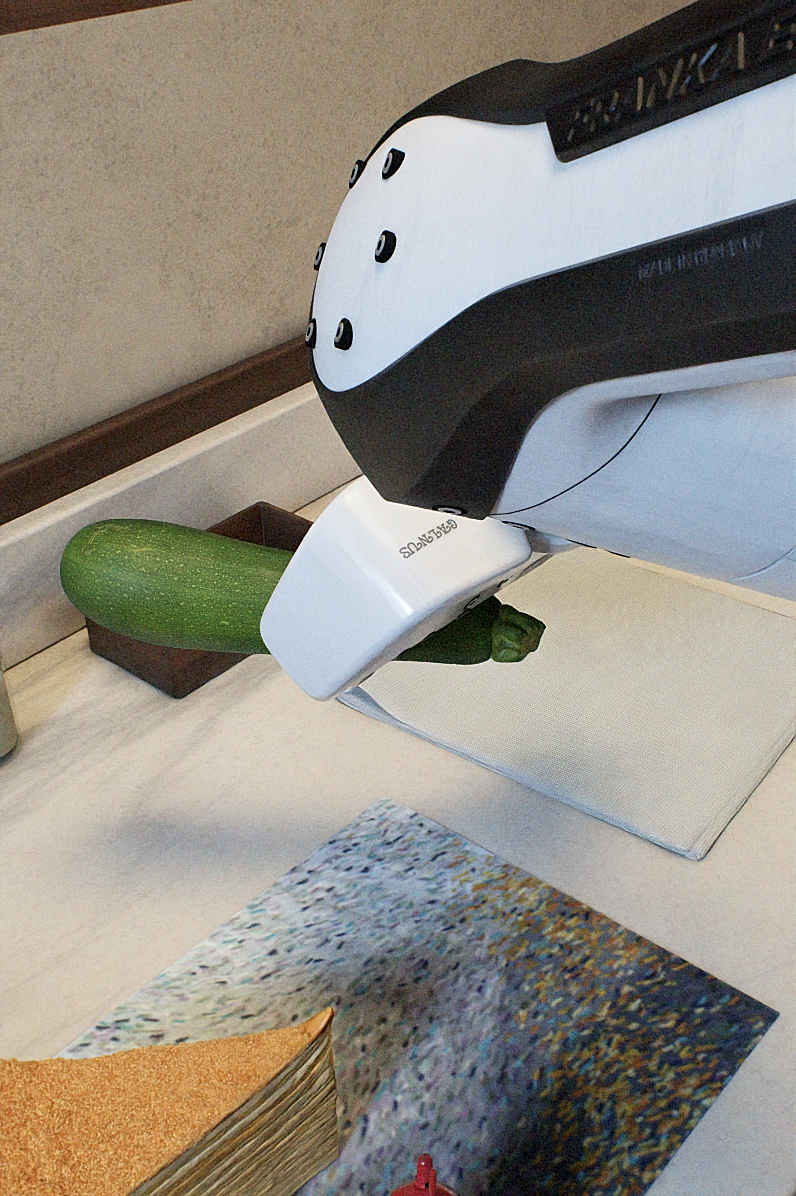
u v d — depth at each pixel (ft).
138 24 2.375
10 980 1.891
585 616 2.624
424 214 0.866
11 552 2.435
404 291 0.872
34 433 2.513
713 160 0.648
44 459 2.496
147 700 2.443
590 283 0.713
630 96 0.714
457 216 0.839
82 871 2.072
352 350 0.925
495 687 2.432
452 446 0.884
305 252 2.911
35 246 2.370
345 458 3.104
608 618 2.617
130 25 2.363
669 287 0.661
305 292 2.956
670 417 0.897
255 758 2.296
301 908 1.993
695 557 1.018
